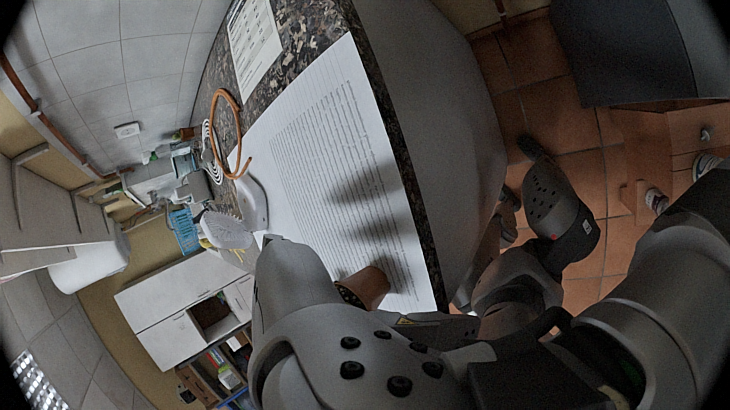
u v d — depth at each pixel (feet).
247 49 0.895
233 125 1.234
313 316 0.210
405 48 0.833
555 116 2.170
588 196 2.145
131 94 1.072
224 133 1.381
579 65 1.460
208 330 6.702
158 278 5.069
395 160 0.616
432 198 0.775
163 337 4.661
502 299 0.814
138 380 4.016
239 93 1.070
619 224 1.882
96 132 1.084
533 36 1.948
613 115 1.571
